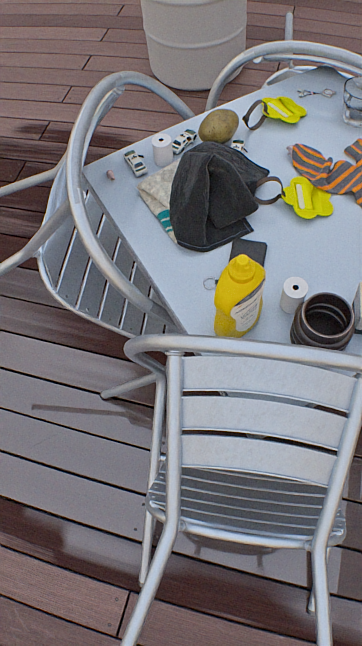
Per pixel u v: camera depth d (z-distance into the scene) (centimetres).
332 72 112.6
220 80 115.2
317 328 81.8
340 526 86.3
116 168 103.4
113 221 97.1
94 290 116.6
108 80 89.3
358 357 69.6
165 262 91.2
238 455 75.7
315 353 68.9
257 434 75.6
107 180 102.0
